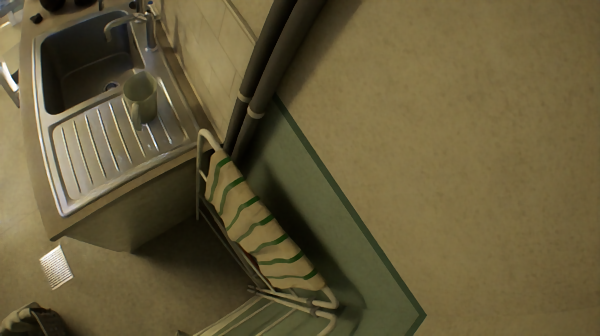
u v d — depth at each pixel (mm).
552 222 215
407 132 311
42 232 869
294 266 517
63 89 685
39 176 424
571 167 183
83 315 860
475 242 303
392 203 384
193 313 1206
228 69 538
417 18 233
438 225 338
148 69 697
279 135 524
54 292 802
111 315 956
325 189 493
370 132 353
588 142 162
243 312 1244
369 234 460
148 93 643
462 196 292
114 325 943
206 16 511
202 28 550
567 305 222
